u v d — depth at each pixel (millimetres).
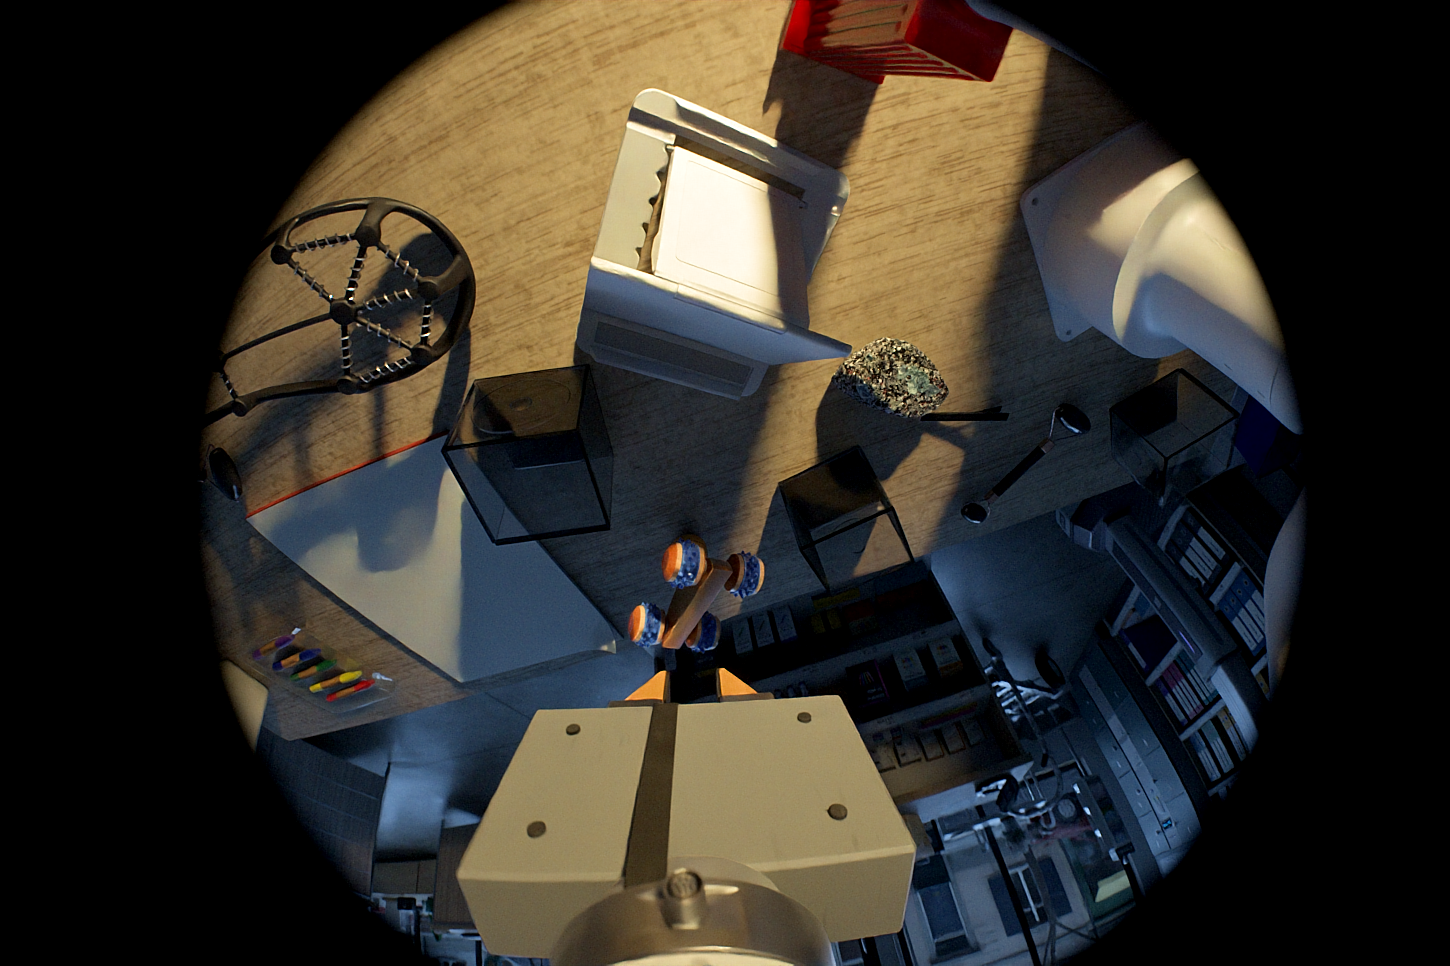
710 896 107
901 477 435
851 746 186
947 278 311
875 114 238
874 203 271
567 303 282
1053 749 4453
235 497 302
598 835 142
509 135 216
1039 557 2398
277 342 255
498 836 138
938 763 1787
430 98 195
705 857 127
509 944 129
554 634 501
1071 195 268
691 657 2228
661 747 180
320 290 202
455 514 369
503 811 149
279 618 422
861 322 324
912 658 1828
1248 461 1582
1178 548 2221
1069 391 398
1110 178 244
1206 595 2122
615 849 137
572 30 190
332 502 338
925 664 1999
